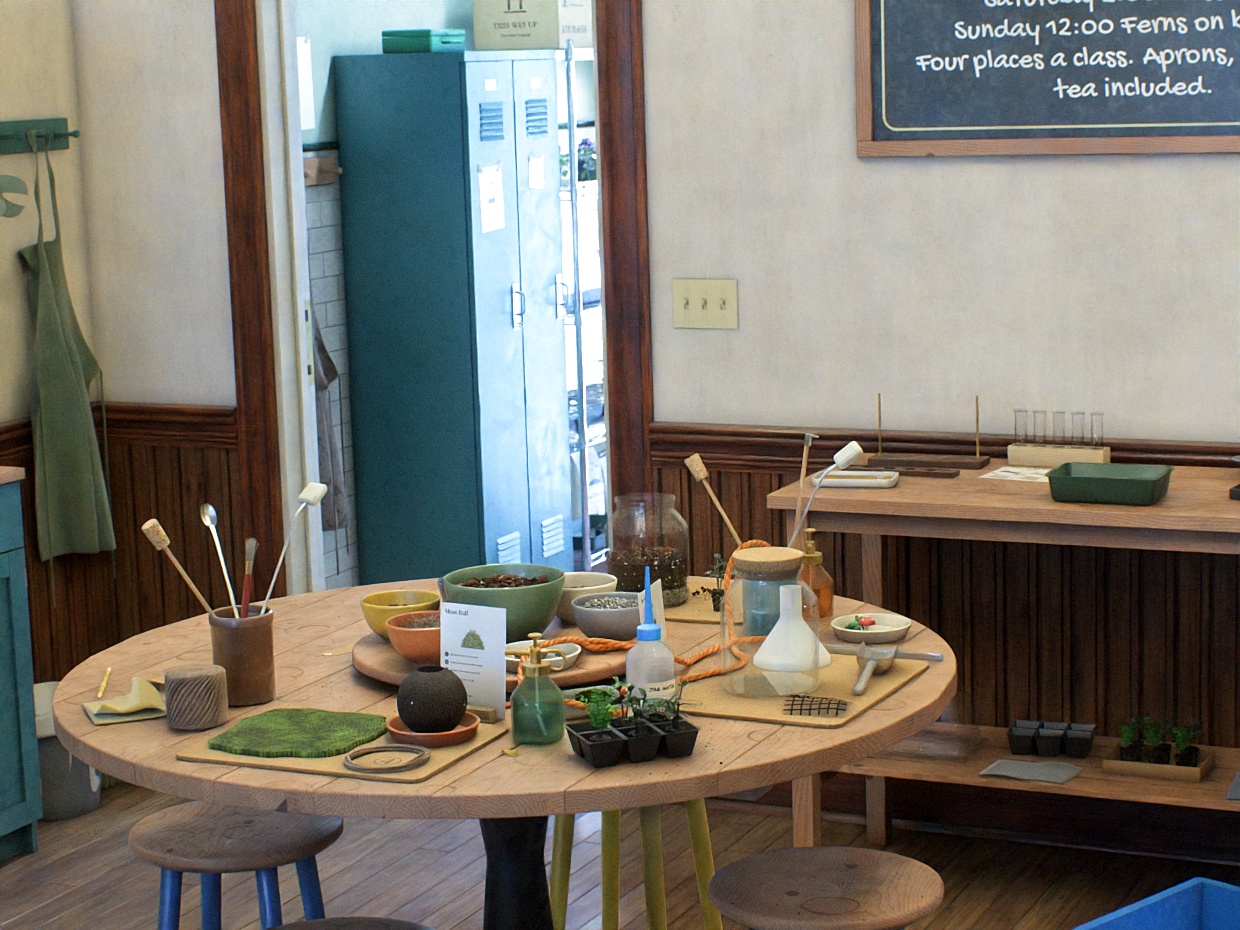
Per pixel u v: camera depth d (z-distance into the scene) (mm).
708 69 5663
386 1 7796
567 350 9036
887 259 5552
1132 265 5319
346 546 7705
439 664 3492
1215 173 5213
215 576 6455
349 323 7643
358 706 3421
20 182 5959
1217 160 5207
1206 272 5254
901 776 5130
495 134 7520
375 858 5627
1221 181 5211
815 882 3500
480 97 7425
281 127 6241
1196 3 5167
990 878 5361
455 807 2998
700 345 5780
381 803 3009
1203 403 5301
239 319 6296
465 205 7414
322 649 3763
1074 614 5495
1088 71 5285
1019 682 5562
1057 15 5294
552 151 7867
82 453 6284
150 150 6349
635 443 5871
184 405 6412
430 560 7654
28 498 6291
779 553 3396
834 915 3357
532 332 7792
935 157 5467
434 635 3451
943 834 5670
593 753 3076
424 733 3169
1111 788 4963
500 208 7565
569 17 8038
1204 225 5240
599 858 5578
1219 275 5243
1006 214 5419
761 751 3138
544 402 7886
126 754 3218
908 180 5502
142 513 6524
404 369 7586
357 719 3301
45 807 5971
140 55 6316
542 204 7819
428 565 7659
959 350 5514
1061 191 5359
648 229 5790
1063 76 5309
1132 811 5488
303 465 6389
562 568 8050
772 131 5620
